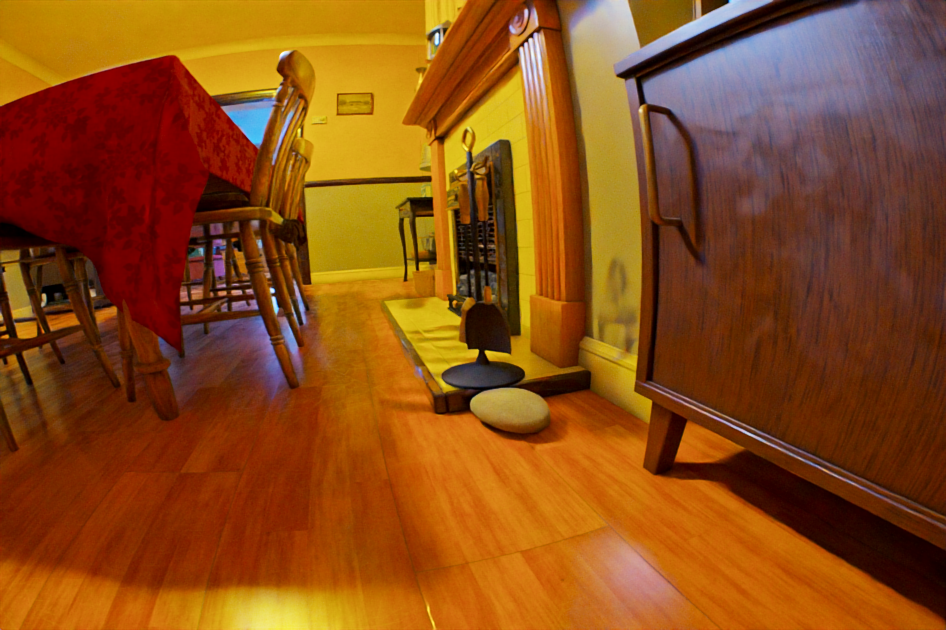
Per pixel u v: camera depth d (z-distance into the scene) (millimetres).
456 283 1455
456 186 1209
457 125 1301
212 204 647
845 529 222
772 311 247
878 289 161
